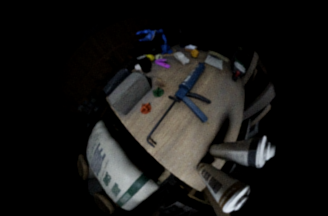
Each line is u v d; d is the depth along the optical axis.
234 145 0.089
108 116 1.473
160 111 0.309
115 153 0.295
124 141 0.460
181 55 0.358
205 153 0.216
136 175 0.245
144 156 0.481
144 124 0.308
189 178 0.200
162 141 0.269
